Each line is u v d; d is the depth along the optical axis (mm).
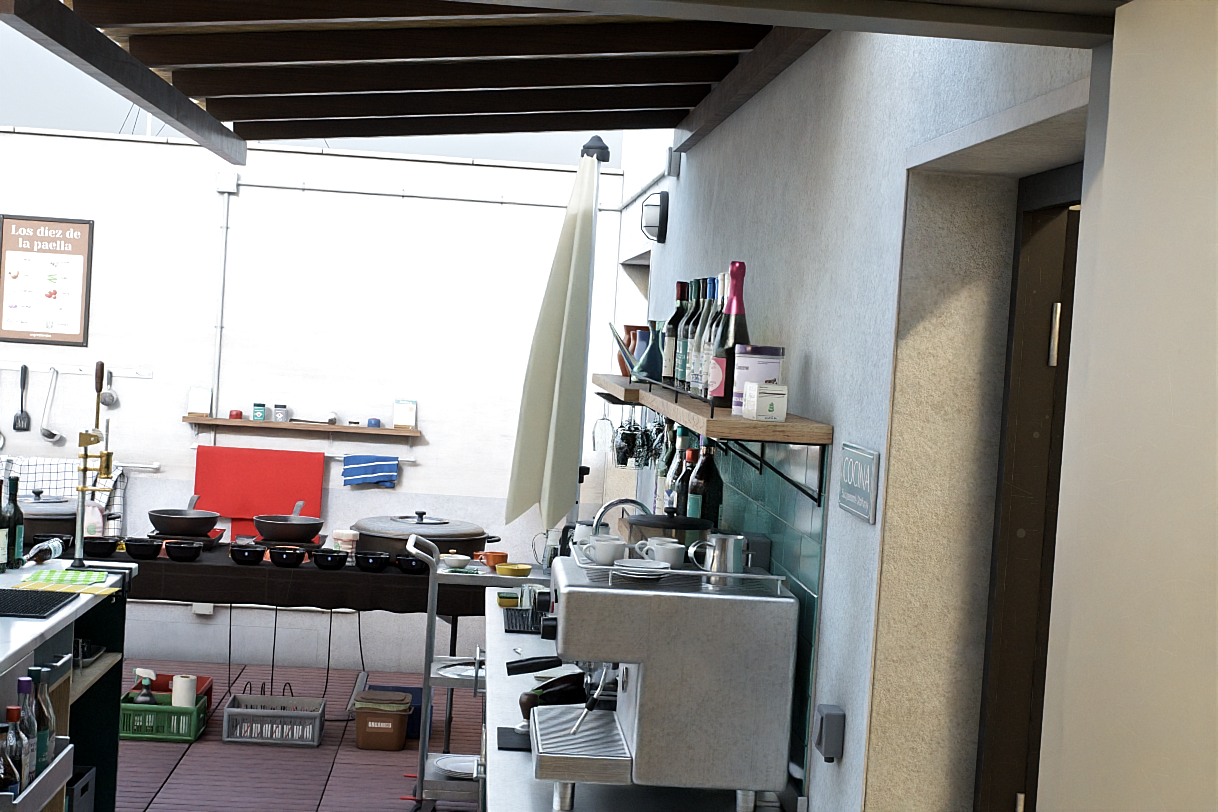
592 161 7226
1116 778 1188
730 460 4837
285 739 7827
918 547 3056
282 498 9477
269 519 8330
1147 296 1184
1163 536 1137
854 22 1415
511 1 1419
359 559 7757
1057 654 1462
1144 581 1162
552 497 7086
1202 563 1079
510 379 9604
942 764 3076
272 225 9490
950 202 3034
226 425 9521
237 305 9497
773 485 4119
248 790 7085
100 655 6291
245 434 9529
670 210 6993
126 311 9462
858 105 3478
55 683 5338
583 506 9659
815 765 3503
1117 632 1201
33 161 9399
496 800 3611
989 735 3019
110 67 4104
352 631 9611
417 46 4563
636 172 8766
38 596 5521
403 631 9628
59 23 3606
